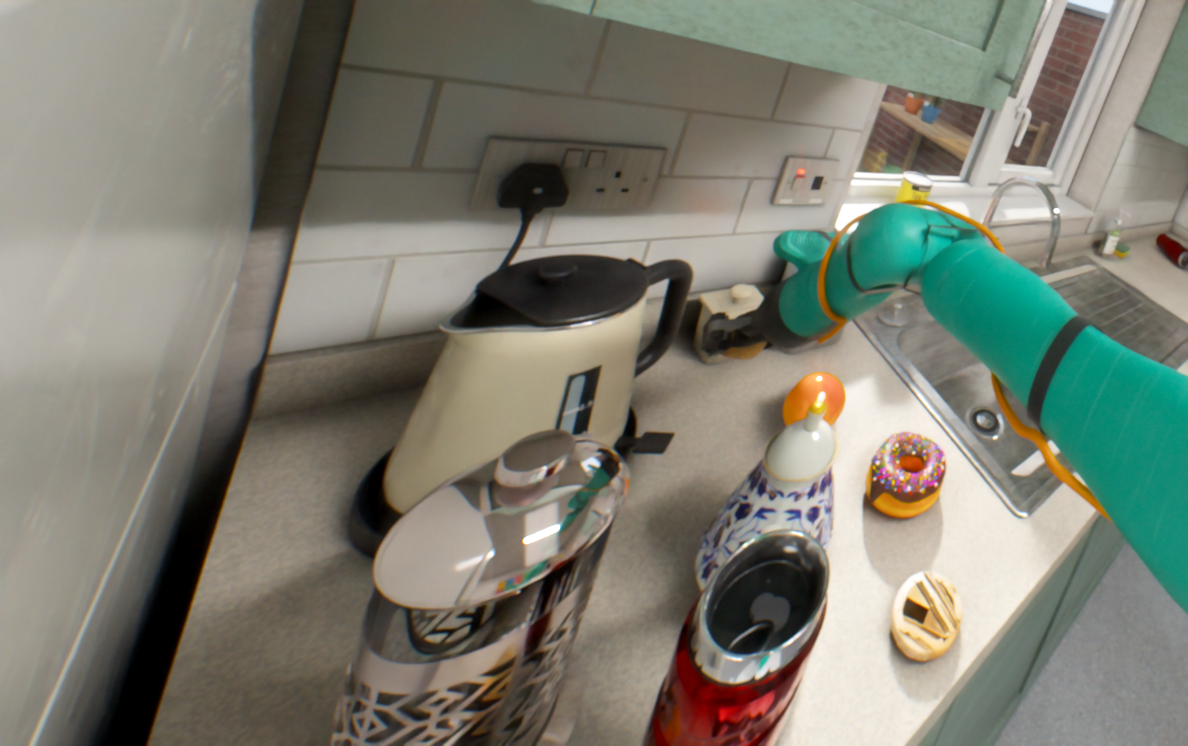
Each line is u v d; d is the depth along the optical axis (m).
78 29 0.105
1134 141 1.762
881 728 0.397
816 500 0.456
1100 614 1.387
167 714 0.287
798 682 0.314
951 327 0.323
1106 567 1.369
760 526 0.427
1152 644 1.365
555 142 0.519
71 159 0.115
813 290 0.432
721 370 0.663
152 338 0.209
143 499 0.265
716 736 0.266
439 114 0.452
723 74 0.627
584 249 0.579
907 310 0.953
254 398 0.433
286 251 0.418
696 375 0.641
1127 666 1.287
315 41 0.391
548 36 0.489
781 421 0.625
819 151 0.776
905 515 0.556
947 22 0.518
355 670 0.247
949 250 0.354
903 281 0.390
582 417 0.438
